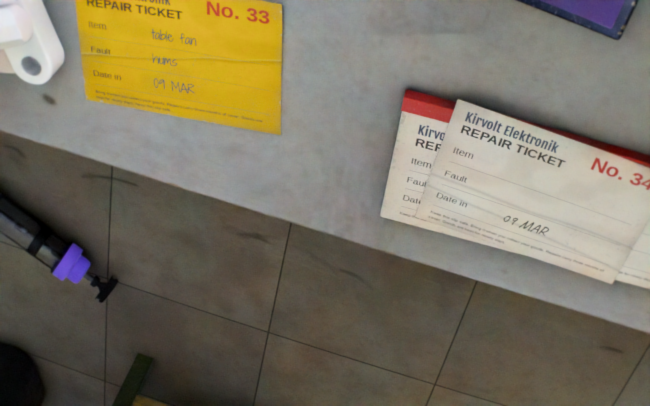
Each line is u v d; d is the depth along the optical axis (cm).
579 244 50.4
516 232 50.9
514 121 46.9
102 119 54.1
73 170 186.0
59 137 55.7
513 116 47.6
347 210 53.8
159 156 54.7
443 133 48.4
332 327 194.4
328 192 53.3
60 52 51.5
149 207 186.9
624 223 48.8
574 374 186.5
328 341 197.2
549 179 48.4
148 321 207.2
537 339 183.2
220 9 47.9
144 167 55.5
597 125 46.7
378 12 46.0
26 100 54.6
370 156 51.2
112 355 217.7
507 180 49.1
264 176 53.8
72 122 54.8
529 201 49.5
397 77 47.9
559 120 47.1
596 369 184.3
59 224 196.1
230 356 207.4
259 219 181.8
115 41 50.6
